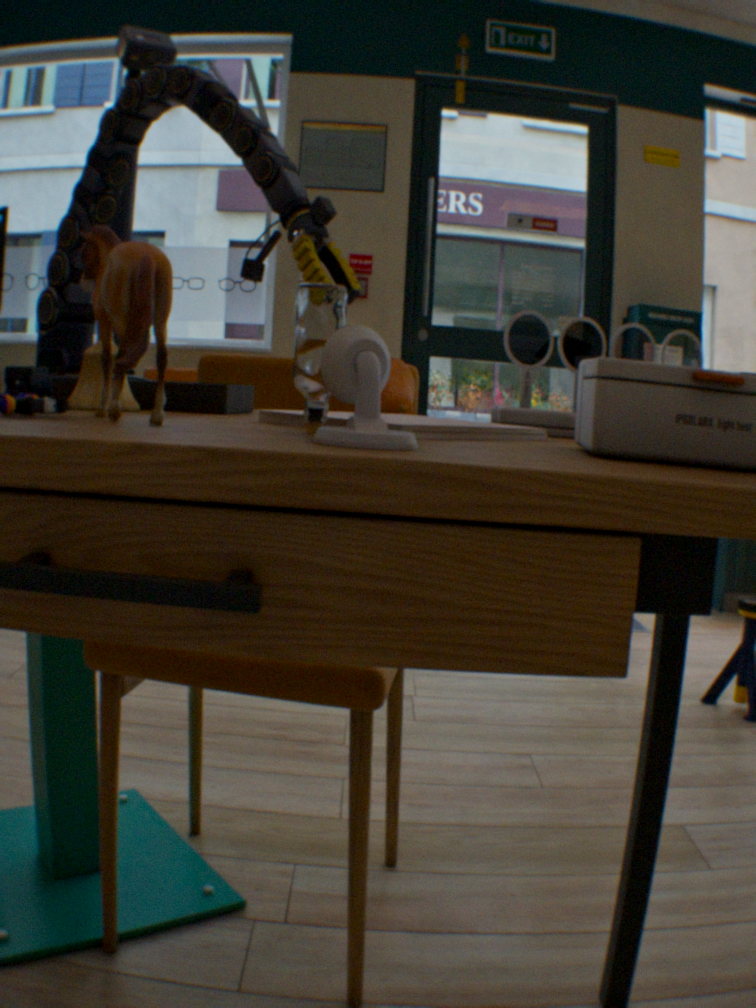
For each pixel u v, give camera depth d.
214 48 4.237
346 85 4.137
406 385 1.022
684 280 4.232
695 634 3.470
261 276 1.146
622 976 1.163
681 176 4.176
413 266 4.261
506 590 0.511
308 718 2.359
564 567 0.510
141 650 1.169
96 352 0.854
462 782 2.017
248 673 1.147
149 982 1.186
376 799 1.904
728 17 3.985
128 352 0.604
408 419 0.816
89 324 1.360
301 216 1.082
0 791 1.712
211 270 4.385
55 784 1.386
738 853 1.662
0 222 0.939
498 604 0.512
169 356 4.275
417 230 4.289
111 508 0.507
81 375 0.862
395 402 0.986
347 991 1.190
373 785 1.975
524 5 4.087
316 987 1.228
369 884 1.545
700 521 0.499
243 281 4.391
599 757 2.190
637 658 3.102
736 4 3.809
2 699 2.227
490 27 4.059
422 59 4.122
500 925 1.426
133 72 1.403
